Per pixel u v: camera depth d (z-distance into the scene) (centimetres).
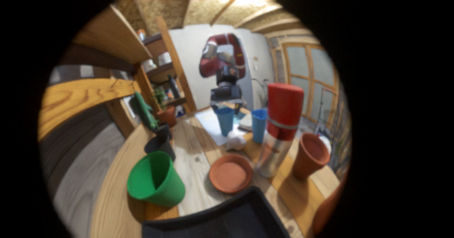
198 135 40.0
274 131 10.3
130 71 35.4
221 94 27.5
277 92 7.1
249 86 169.7
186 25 75.4
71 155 6.9
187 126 51.0
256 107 206.3
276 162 12.2
